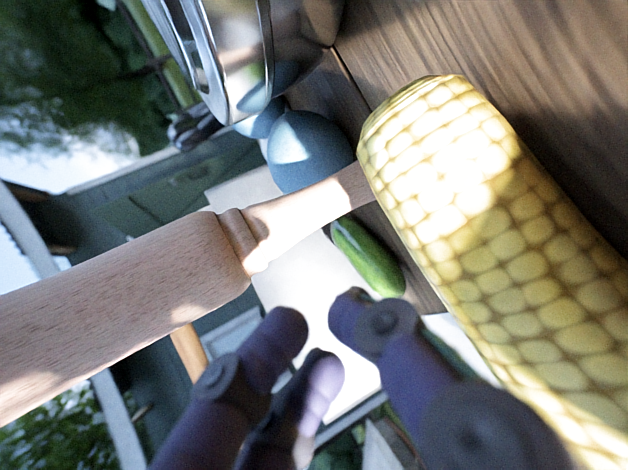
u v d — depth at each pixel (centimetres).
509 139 9.1
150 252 13.0
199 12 10.9
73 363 12.5
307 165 20.0
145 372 349.4
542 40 9.4
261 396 6.0
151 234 13.9
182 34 13.4
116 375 336.4
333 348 31.0
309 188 15.7
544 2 9.1
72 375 12.8
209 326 365.0
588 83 9.0
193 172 305.6
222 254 13.4
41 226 351.4
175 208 345.1
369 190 16.0
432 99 9.2
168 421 345.4
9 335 11.9
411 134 9.3
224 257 13.4
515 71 10.2
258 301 376.4
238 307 372.6
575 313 8.4
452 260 9.4
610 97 8.8
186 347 35.4
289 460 6.1
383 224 24.5
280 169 20.9
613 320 8.4
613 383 8.4
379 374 5.1
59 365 12.3
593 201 10.1
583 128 9.4
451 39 11.7
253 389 5.9
